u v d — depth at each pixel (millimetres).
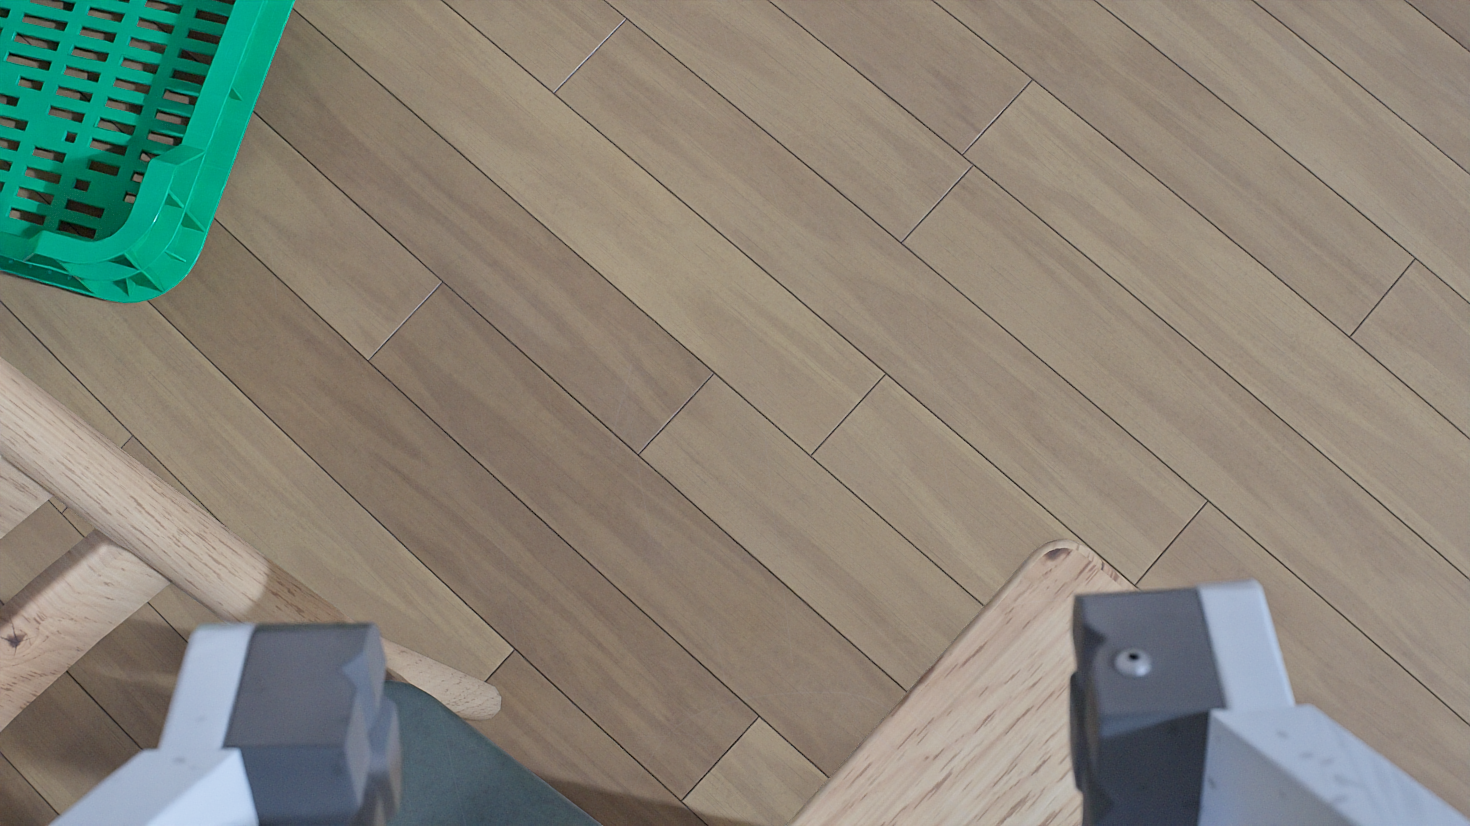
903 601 1414
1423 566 1392
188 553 808
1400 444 1412
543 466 1452
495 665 1424
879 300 1461
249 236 1506
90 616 810
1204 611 176
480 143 1509
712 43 1513
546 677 1420
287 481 1463
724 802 1392
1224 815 169
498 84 1518
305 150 1518
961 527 1422
